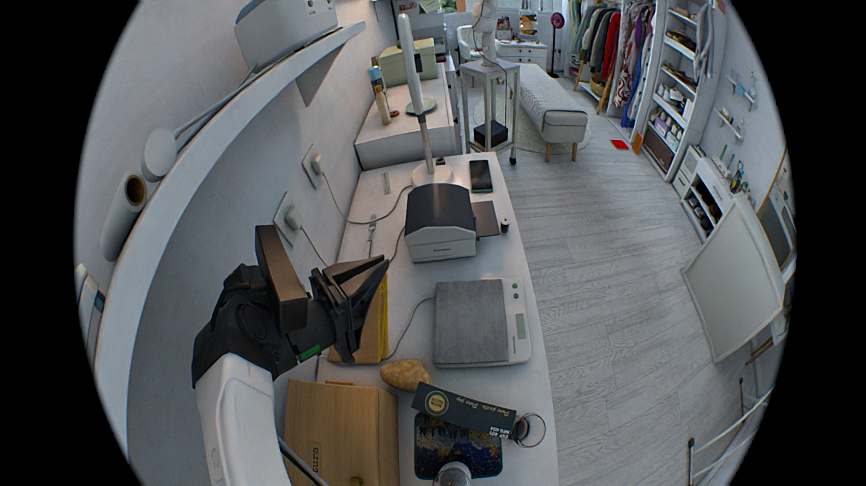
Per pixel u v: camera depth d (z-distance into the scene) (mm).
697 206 1271
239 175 317
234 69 260
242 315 143
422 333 513
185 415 129
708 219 1089
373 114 986
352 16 798
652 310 1029
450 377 449
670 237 1262
